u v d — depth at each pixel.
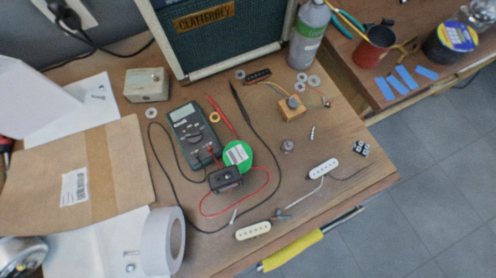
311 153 0.484
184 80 0.513
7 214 0.385
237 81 0.548
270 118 0.513
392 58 0.593
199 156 0.444
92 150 0.482
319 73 0.555
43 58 0.546
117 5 0.519
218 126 0.507
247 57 0.538
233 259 0.415
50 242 0.424
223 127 0.506
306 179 0.463
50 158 0.475
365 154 0.470
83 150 0.482
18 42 0.491
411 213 1.282
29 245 0.371
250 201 0.450
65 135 0.499
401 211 1.286
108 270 0.409
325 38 0.625
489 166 1.372
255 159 0.480
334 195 0.453
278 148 0.488
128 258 0.415
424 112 1.502
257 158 0.481
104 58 0.575
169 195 0.455
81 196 0.442
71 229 0.408
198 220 0.438
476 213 1.279
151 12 0.340
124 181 0.457
